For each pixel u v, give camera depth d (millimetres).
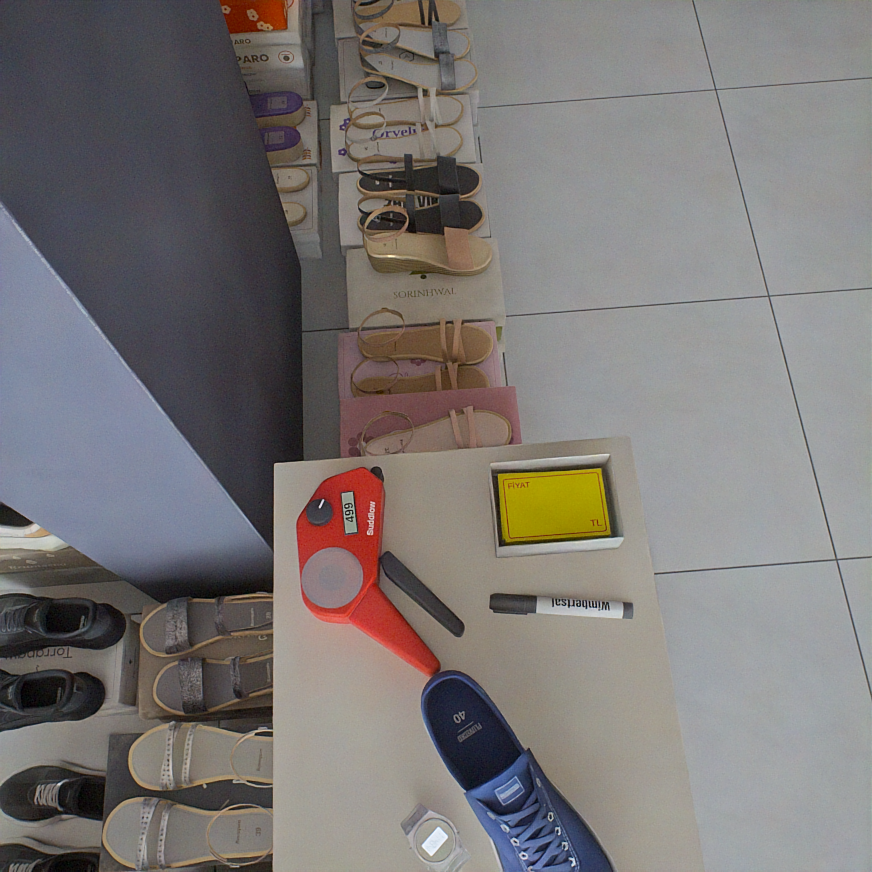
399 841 777
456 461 918
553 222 1998
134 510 1155
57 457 972
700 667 1603
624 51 2195
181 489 1095
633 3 2259
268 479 1402
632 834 774
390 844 777
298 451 1726
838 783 1520
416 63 1884
